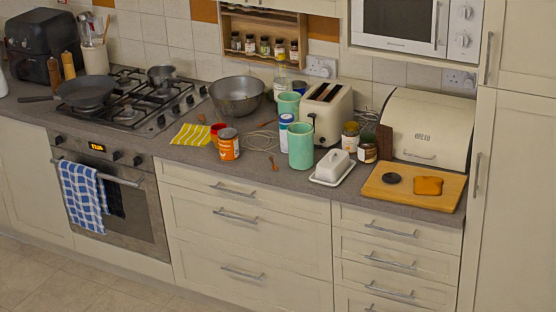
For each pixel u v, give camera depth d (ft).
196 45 9.891
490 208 7.114
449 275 7.647
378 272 7.984
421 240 7.564
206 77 10.080
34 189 9.697
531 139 6.620
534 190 6.848
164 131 8.625
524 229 7.085
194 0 9.566
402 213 7.343
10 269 10.102
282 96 8.678
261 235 8.413
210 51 9.850
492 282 7.522
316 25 9.075
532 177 6.793
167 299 9.791
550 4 6.001
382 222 7.672
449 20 6.995
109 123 8.710
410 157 8.164
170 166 8.448
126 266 9.635
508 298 7.545
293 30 9.207
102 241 9.614
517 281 7.403
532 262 7.230
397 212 7.360
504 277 7.437
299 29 8.893
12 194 9.965
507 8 6.148
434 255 7.595
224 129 8.052
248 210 8.267
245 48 9.410
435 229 7.467
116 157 8.579
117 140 8.385
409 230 7.593
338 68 9.243
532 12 6.086
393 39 7.294
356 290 8.234
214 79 10.044
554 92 6.310
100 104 9.156
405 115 8.251
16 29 9.402
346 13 7.352
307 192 7.666
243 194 7.989
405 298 8.022
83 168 8.730
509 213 7.062
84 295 9.721
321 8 7.730
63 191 9.076
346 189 7.592
